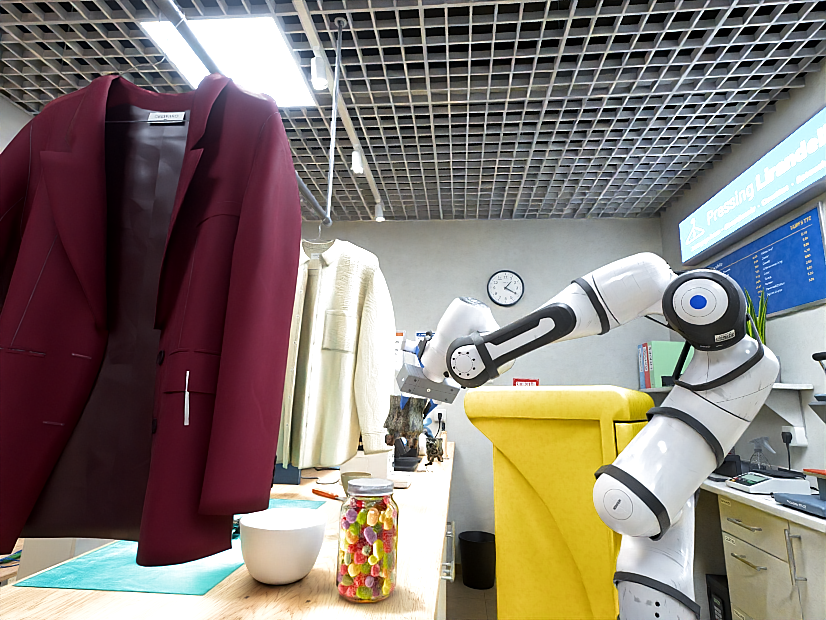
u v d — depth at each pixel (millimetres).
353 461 1682
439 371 1002
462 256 3924
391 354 1565
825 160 2011
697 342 706
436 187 3414
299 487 1629
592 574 1735
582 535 1776
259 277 655
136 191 779
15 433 649
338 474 1925
